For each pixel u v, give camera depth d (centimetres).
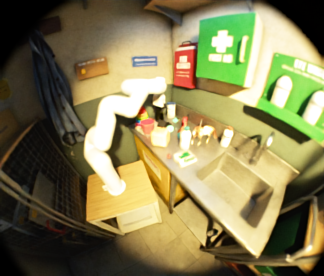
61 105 44.8
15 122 33.2
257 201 55.3
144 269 74.9
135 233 102.4
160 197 125.9
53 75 33.6
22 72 25.0
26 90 32.4
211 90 67.1
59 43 30.1
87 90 59.9
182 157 60.7
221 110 68.5
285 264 17.9
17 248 23.1
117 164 116.8
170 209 108.1
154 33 56.5
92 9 25.9
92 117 73.6
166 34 60.7
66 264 63.0
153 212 107.5
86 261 72.9
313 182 28.9
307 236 17.6
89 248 77.9
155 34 57.4
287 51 19.6
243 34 24.4
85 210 88.7
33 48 17.9
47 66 29.4
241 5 18.9
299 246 33.3
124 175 75.7
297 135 33.0
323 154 22.5
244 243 28.7
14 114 32.9
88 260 74.2
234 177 68.4
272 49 24.5
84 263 70.8
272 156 48.0
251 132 56.6
